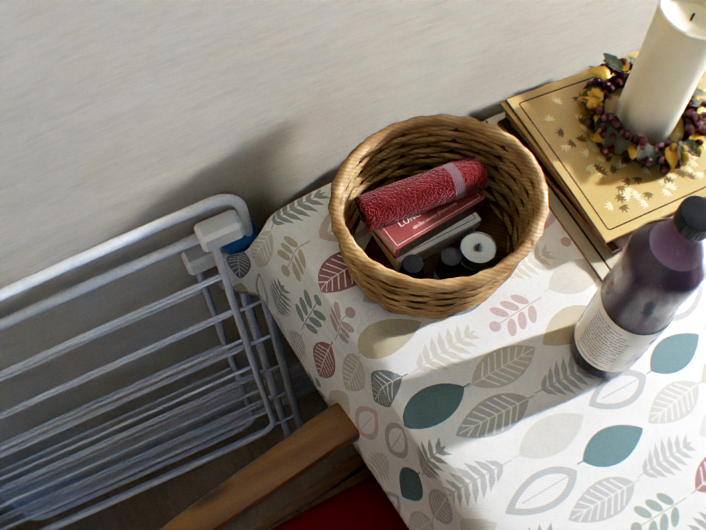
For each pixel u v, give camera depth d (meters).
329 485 1.104
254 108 0.839
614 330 0.705
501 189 0.865
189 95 0.773
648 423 0.779
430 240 0.835
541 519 0.732
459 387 0.795
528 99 0.929
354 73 0.869
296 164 0.964
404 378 0.799
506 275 0.792
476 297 0.789
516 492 0.744
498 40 0.943
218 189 0.929
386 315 0.830
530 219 0.800
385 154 0.837
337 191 0.778
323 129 0.930
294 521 1.036
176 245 0.943
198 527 0.852
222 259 0.939
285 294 0.916
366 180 0.849
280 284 0.915
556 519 0.732
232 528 1.472
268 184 0.971
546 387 0.797
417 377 0.799
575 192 0.868
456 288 0.735
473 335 0.823
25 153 0.723
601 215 0.854
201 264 0.989
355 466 1.118
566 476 0.753
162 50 0.705
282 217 0.880
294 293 0.902
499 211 0.884
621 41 1.082
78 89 0.692
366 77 0.886
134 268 0.932
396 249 0.807
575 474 0.754
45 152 0.736
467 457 0.760
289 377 1.251
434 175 0.812
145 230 0.866
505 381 0.800
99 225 0.873
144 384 1.056
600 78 0.915
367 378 0.838
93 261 0.924
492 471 0.754
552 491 0.745
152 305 0.970
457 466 0.757
